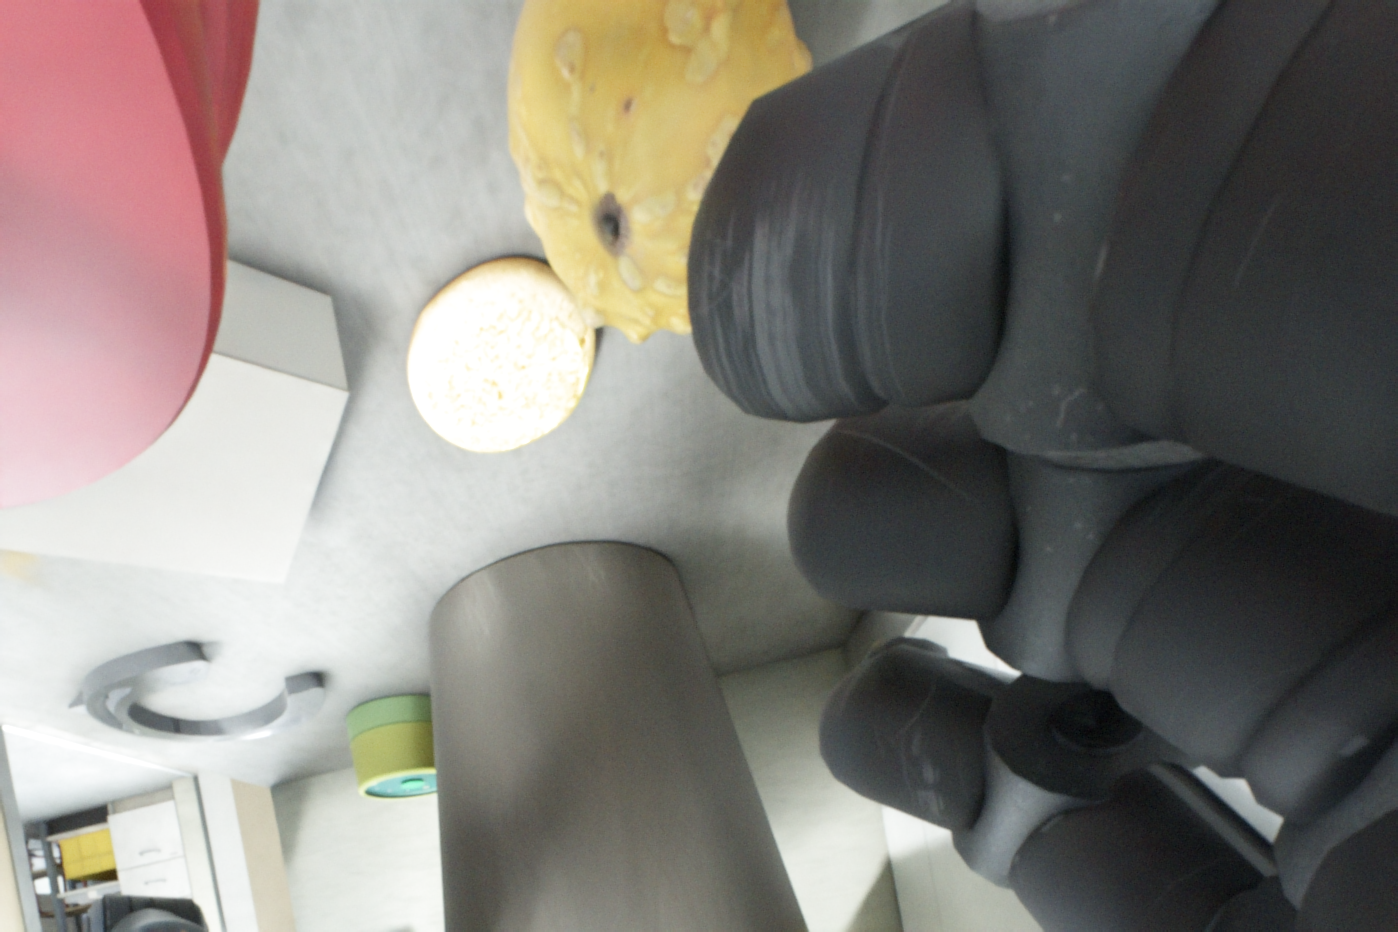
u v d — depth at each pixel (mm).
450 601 381
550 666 352
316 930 708
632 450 296
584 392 259
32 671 390
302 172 171
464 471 290
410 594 381
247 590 348
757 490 342
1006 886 66
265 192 174
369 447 267
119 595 333
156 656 386
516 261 201
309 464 229
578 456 294
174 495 232
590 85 121
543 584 354
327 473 277
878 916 602
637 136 123
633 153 125
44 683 406
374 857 693
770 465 324
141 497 231
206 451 216
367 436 261
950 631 399
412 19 147
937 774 62
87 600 332
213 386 193
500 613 361
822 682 603
